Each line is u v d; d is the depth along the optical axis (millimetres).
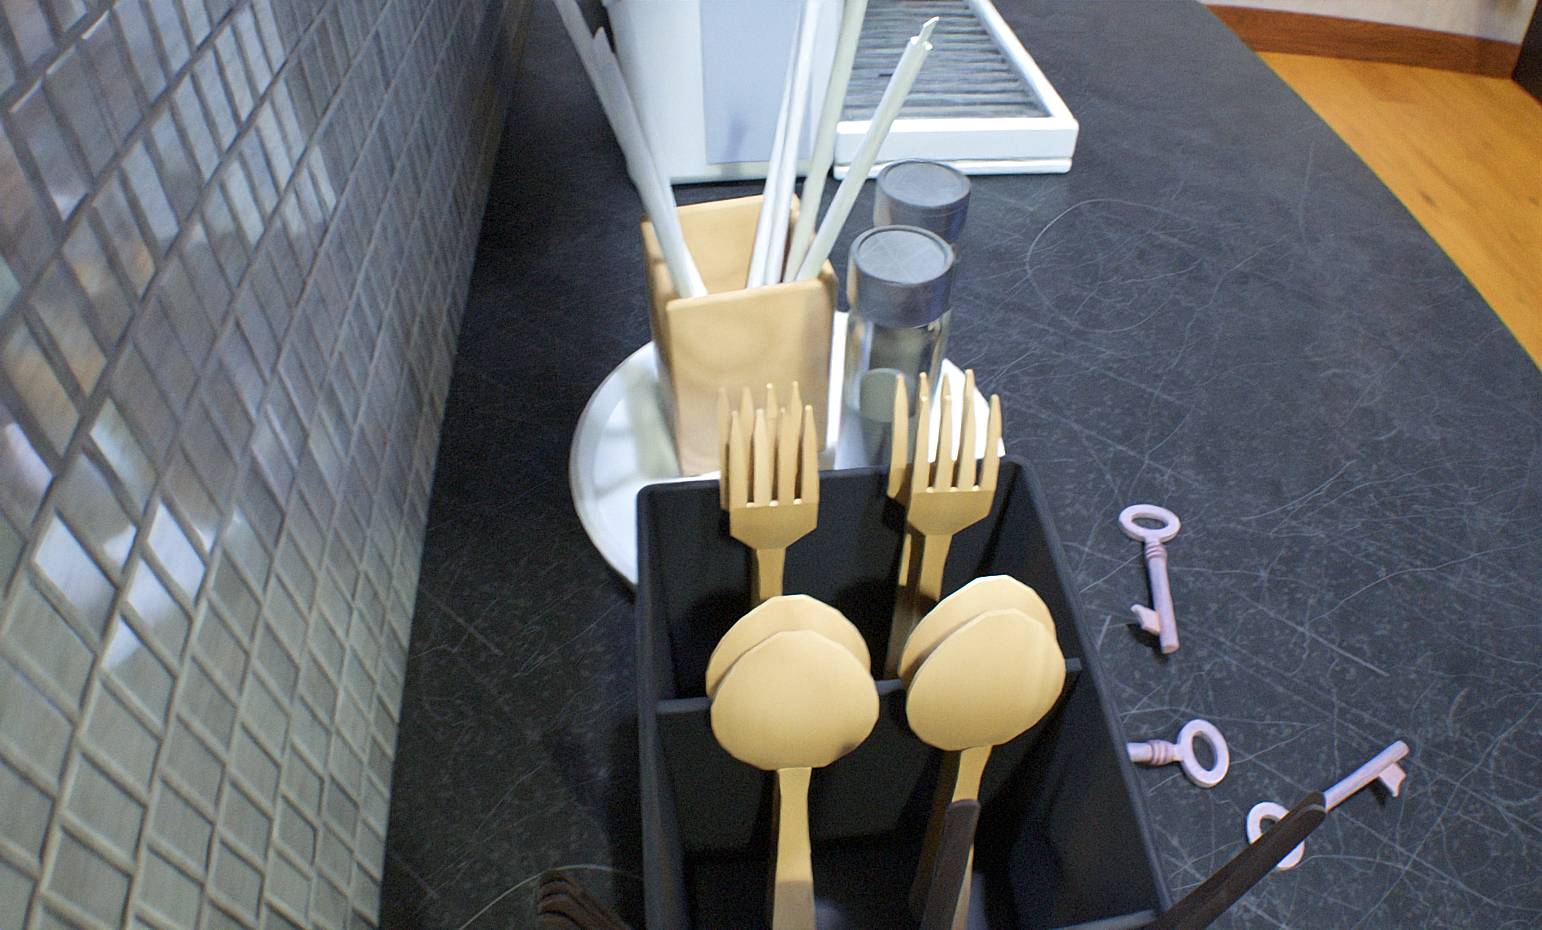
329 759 297
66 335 175
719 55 558
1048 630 231
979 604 220
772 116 591
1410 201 2233
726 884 322
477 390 500
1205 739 356
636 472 448
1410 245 595
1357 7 2729
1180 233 595
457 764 357
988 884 319
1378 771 329
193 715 214
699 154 608
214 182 246
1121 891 220
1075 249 581
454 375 509
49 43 164
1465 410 482
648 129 346
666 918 206
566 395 497
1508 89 2839
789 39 554
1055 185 632
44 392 166
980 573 333
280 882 245
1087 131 685
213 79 243
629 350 520
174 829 195
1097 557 421
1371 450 462
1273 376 502
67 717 162
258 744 247
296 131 306
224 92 250
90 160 183
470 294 556
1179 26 838
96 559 181
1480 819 318
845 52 330
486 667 387
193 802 207
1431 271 574
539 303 549
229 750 230
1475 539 418
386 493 388
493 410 490
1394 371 505
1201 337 524
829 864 326
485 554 427
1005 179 636
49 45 164
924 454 266
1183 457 461
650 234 407
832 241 371
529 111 711
